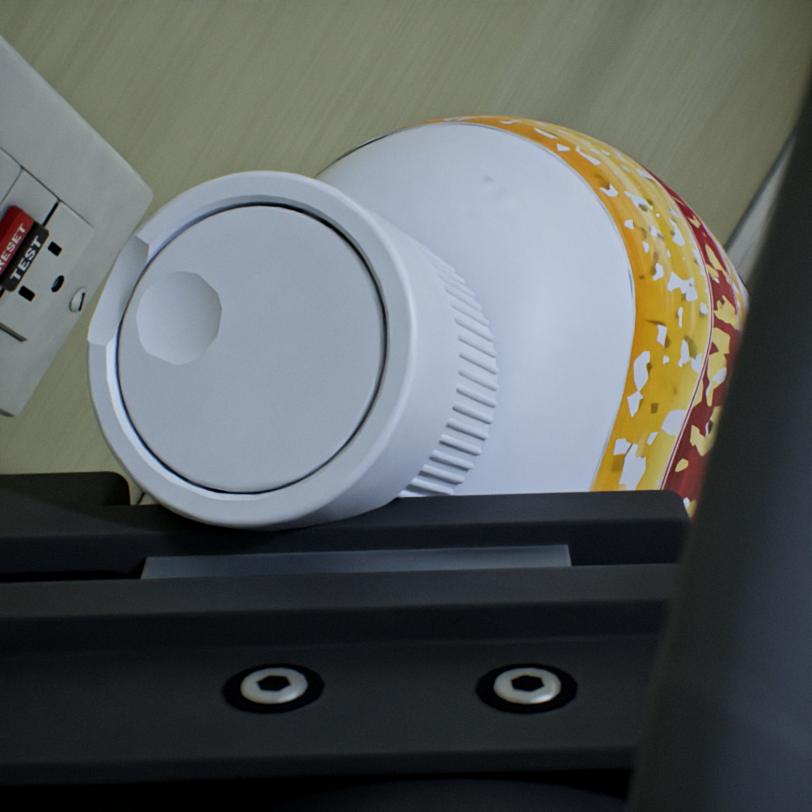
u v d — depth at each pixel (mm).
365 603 163
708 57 1123
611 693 155
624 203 215
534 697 153
